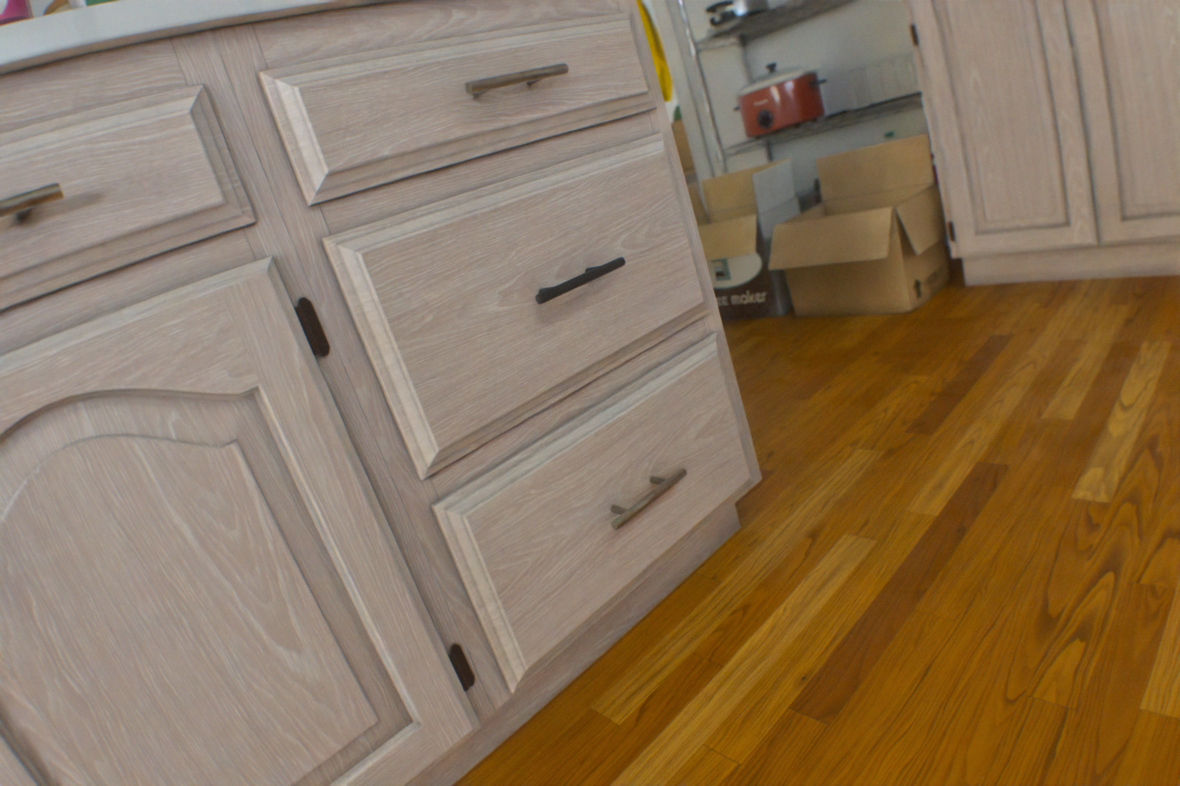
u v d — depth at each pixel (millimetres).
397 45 685
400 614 683
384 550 671
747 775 721
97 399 518
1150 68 1375
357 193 665
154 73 543
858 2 2376
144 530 535
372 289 657
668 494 930
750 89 2481
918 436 1286
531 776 812
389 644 676
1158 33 1331
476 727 749
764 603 984
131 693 527
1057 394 1253
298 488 625
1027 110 1615
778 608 964
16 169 467
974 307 1825
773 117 2454
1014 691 700
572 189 809
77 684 500
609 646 998
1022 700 685
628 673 935
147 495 536
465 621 756
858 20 2405
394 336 672
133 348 527
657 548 919
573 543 825
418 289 687
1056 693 676
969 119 1729
